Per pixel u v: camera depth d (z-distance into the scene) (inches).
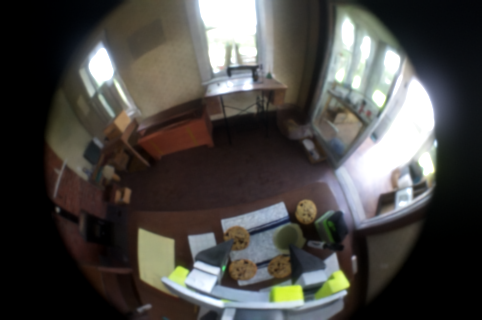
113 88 25.17
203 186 48.17
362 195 33.88
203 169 53.37
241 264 9.48
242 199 43.64
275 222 12.64
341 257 7.13
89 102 18.34
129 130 41.42
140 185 49.81
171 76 38.74
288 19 20.84
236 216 13.78
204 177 50.79
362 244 18.13
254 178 48.57
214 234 12.44
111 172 44.15
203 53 33.79
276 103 44.13
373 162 42.57
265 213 13.52
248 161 53.91
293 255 3.32
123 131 36.56
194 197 45.31
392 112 26.95
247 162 53.63
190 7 12.50
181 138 51.00
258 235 11.90
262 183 46.87
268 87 36.97
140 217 13.34
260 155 55.32
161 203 43.69
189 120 46.77
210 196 45.28
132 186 49.50
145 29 13.09
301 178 46.02
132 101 38.97
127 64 22.34
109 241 18.86
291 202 14.05
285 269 8.32
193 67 38.70
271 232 11.93
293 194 14.68
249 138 62.58
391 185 27.58
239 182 48.10
